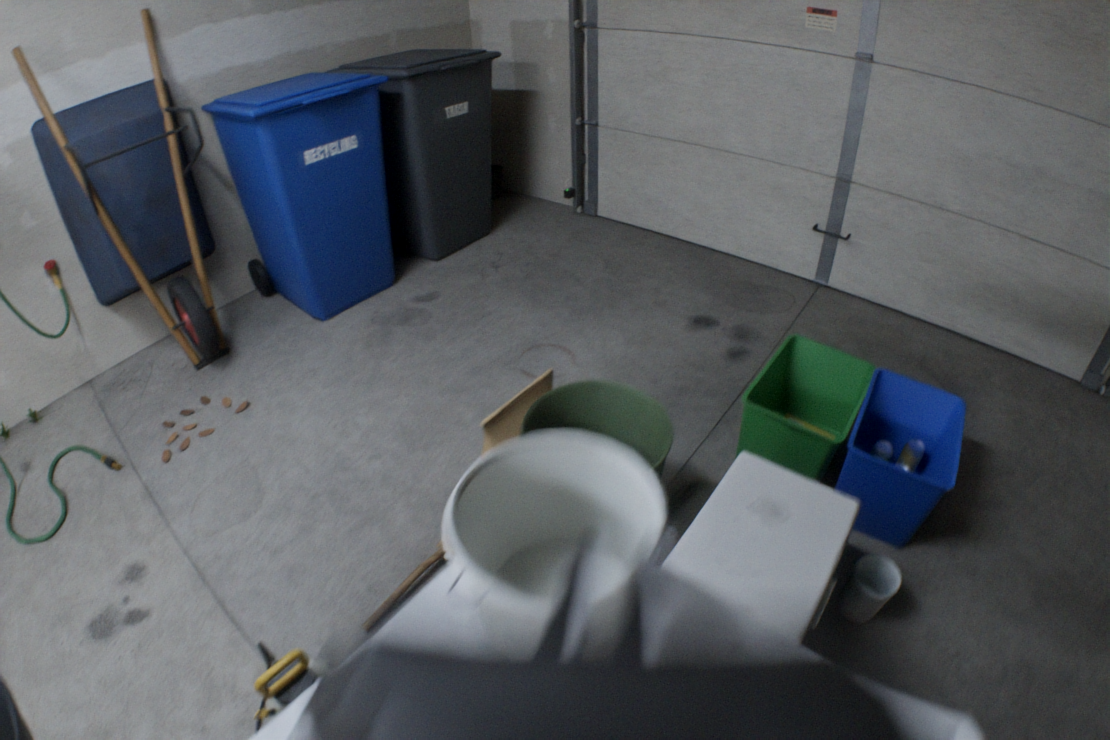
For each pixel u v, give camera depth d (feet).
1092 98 4.657
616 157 9.712
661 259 9.211
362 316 8.070
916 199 6.822
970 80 5.582
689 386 6.608
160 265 6.730
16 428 6.096
